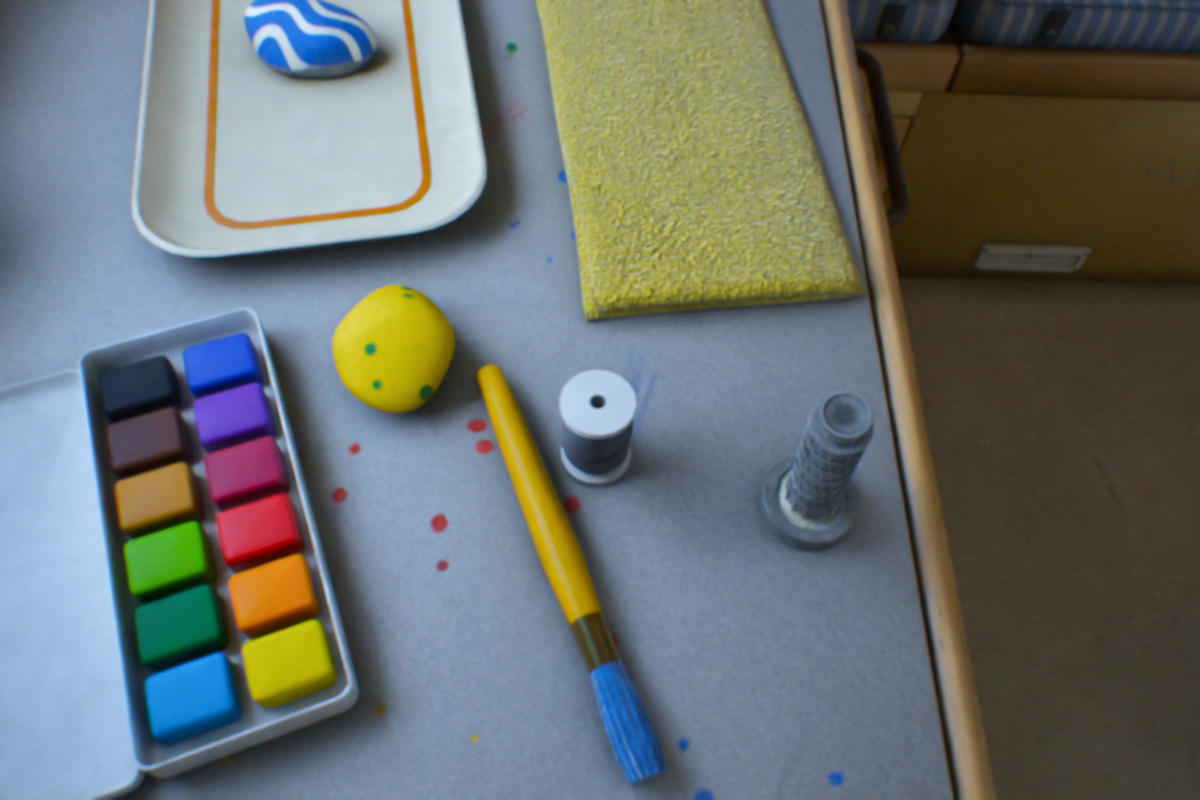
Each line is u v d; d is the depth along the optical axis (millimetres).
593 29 498
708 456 382
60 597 340
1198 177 1295
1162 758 1111
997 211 1350
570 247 435
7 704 320
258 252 410
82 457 369
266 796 310
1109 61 1137
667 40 498
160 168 437
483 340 407
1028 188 1313
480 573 353
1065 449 1322
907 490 380
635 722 314
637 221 430
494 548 358
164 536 341
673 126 464
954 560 1230
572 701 330
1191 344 1425
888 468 382
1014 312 1444
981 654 1167
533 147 467
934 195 1324
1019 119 1212
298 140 458
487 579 351
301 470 366
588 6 507
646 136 459
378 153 456
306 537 355
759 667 338
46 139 458
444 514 364
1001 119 1212
